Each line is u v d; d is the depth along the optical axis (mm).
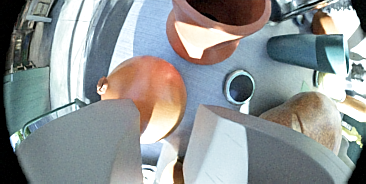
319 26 84
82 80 993
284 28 124
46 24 712
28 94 437
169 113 75
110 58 963
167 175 86
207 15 98
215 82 139
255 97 144
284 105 107
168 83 77
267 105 147
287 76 139
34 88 585
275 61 135
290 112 87
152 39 128
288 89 144
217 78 139
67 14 776
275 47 114
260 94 144
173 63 134
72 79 979
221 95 143
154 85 70
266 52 132
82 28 863
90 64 963
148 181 170
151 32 126
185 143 134
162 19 123
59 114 1075
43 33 743
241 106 146
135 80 67
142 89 67
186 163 74
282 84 142
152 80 71
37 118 280
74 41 886
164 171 91
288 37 96
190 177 61
